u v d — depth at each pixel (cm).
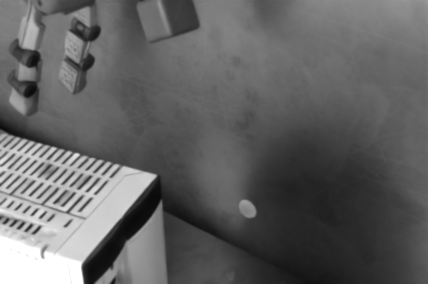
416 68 39.2
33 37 48.6
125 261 37.1
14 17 63.8
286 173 50.2
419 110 40.3
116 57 56.9
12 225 37.0
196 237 57.0
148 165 60.6
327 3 41.4
